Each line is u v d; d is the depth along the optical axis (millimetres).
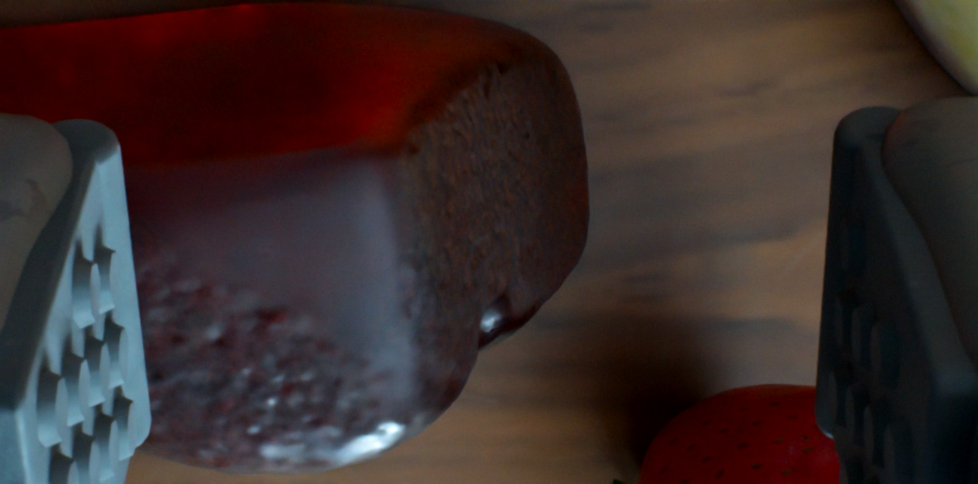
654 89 203
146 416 117
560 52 199
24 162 104
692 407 201
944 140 104
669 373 208
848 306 108
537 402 204
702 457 193
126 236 111
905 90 212
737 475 190
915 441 95
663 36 202
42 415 95
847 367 111
